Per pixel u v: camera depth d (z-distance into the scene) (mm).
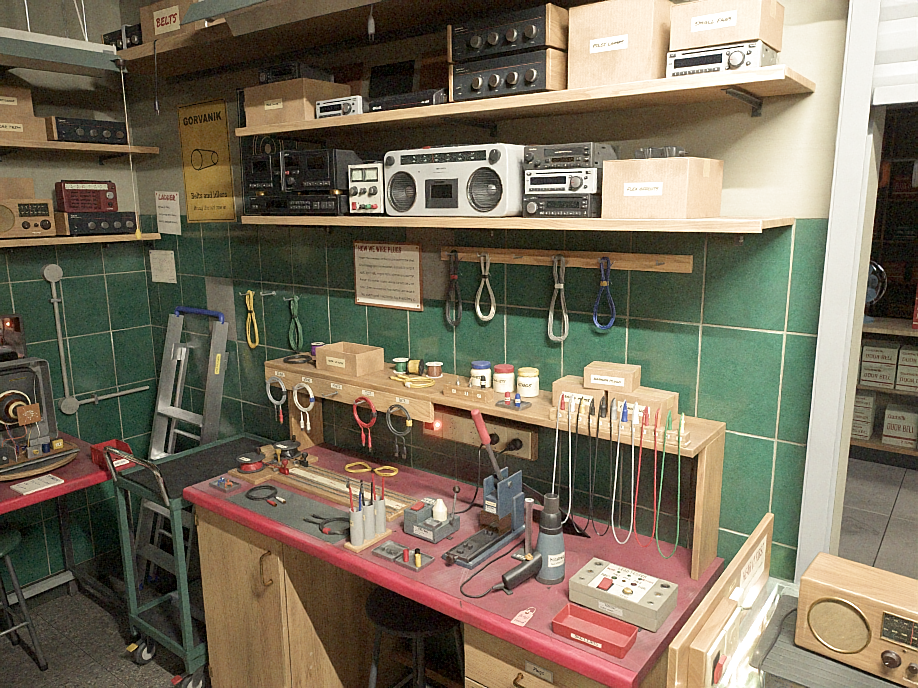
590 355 1993
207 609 2435
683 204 1493
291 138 2383
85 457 2781
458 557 1829
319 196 2176
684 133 1730
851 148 1447
